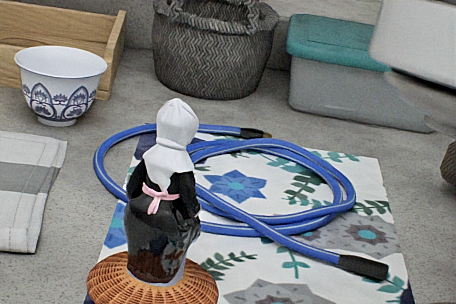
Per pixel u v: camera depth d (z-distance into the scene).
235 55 0.929
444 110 0.204
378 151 0.895
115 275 0.600
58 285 0.602
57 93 0.804
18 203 0.683
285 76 1.062
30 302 0.580
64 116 0.822
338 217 0.750
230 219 0.719
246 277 0.644
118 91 0.939
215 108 0.936
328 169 0.821
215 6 1.029
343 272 0.670
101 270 0.608
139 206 0.572
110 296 0.584
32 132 0.816
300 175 0.815
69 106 0.814
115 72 0.966
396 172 0.855
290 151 0.840
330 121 0.951
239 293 0.624
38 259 0.627
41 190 0.710
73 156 0.783
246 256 0.671
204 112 0.921
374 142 0.915
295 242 0.679
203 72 0.934
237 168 0.808
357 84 1.074
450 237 0.749
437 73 0.197
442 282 0.680
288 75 1.067
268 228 0.686
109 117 0.873
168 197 0.570
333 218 0.747
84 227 0.676
